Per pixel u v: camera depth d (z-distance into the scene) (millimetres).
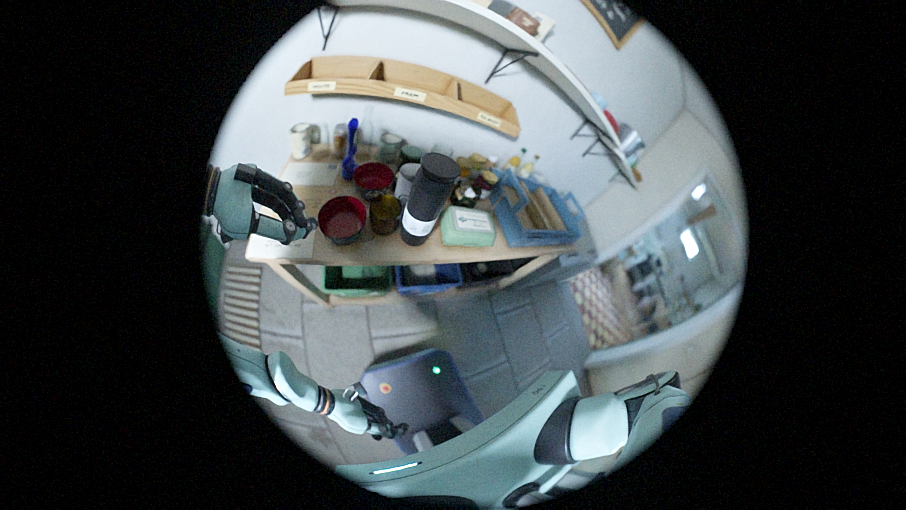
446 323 1075
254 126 172
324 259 292
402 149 513
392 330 886
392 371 572
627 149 641
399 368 596
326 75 239
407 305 1022
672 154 688
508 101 538
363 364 679
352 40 187
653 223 941
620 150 673
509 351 1143
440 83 426
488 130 660
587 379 1241
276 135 285
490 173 612
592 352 1499
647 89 407
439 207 325
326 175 388
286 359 109
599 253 1417
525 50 283
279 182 138
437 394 589
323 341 621
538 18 206
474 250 514
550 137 749
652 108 523
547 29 233
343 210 343
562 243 778
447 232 431
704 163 396
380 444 371
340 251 323
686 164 579
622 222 1223
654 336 875
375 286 878
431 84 421
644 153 945
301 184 328
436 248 457
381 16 154
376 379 513
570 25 228
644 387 104
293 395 68
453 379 669
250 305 367
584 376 1253
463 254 488
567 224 872
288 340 474
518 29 185
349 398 163
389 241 401
